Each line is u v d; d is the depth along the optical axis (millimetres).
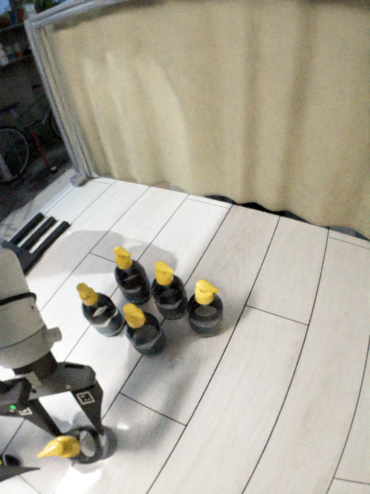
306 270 600
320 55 394
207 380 459
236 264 631
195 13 413
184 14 419
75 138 823
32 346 254
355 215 638
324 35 357
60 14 448
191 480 337
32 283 645
